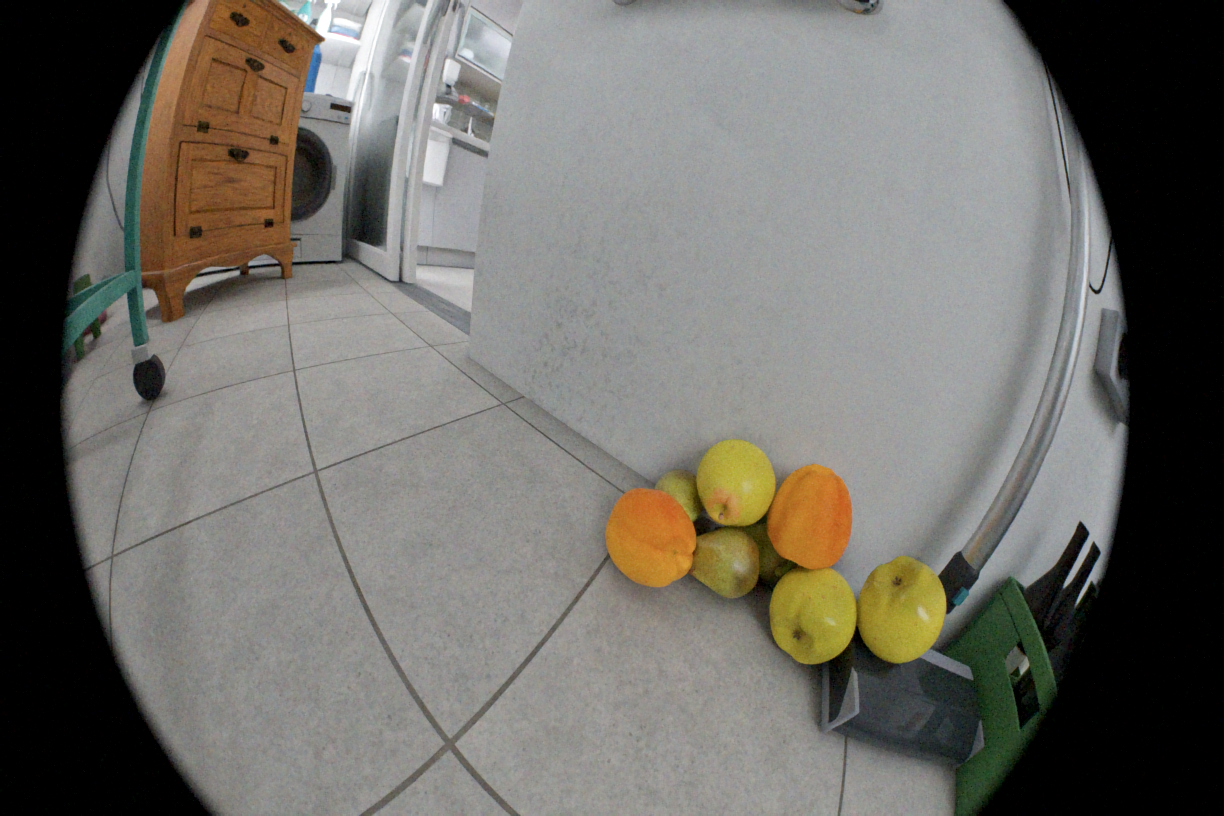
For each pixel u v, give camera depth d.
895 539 0.223
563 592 0.232
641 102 0.294
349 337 0.538
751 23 0.194
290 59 0.408
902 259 0.184
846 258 0.218
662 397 0.368
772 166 0.237
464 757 0.109
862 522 0.247
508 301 0.504
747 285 0.281
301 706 0.084
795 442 0.282
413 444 0.335
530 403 0.512
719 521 0.255
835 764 0.106
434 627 0.174
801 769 0.111
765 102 0.220
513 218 0.456
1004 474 0.129
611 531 0.248
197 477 0.144
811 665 0.193
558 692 0.161
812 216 0.228
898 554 0.221
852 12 0.123
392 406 0.386
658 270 0.335
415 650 0.155
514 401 0.502
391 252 1.034
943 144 0.122
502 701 0.147
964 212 0.128
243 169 0.439
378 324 0.645
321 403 0.334
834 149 0.196
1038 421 0.078
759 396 0.297
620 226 0.351
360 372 0.435
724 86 0.237
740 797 0.102
